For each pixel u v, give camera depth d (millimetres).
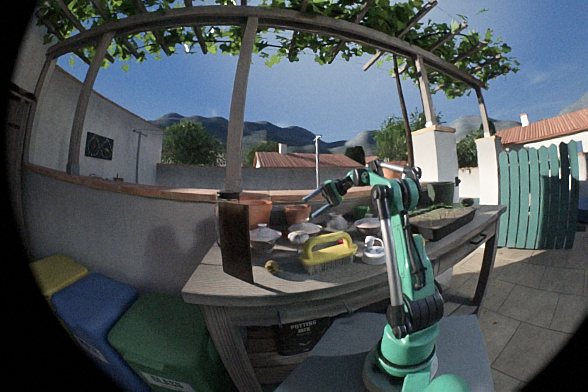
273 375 308
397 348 142
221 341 215
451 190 829
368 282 317
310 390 127
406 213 252
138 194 571
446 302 643
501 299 589
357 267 369
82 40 514
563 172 720
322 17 1108
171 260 578
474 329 185
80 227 365
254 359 379
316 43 1425
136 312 244
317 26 1199
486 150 1638
